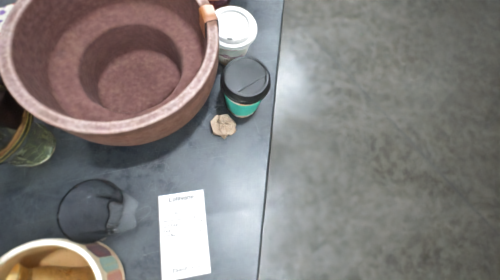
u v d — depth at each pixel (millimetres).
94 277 461
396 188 1415
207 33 492
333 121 1495
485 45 1793
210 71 469
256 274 560
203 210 587
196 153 625
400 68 1658
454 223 1391
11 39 447
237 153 635
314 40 1652
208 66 470
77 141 603
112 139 446
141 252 549
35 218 547
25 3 469
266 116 673
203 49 581
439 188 1442
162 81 654
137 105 629
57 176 576
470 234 1383
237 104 576
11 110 420
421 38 1751
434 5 1855
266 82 553
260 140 652
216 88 681
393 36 1730
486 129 1590
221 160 626
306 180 1375
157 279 537
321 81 1567
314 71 1583
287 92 1520
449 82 1666
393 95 1592
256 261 568
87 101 524
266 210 1307
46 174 575
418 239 1345
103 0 572
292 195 1344
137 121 427
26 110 449
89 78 583
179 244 561
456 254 1343
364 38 1699
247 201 604
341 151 1445
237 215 592
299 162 1401
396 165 1456
